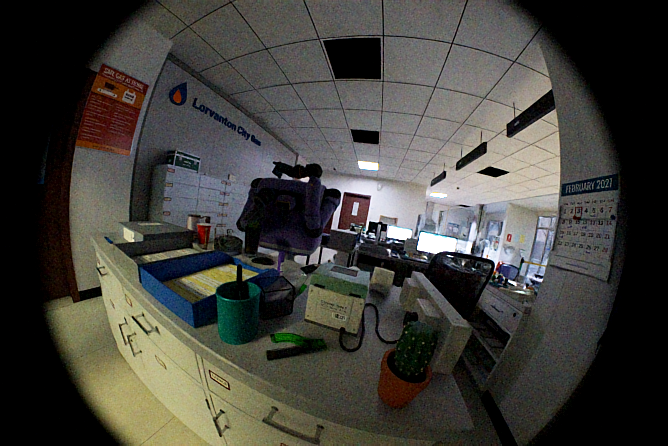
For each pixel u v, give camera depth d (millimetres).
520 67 768
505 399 601
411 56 1168
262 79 1790
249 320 279
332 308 359
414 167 4157
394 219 5996
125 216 1176
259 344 287
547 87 762
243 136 2730
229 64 1477
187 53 1186
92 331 612
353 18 900
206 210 1996
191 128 1799
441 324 296
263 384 213
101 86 592
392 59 1264
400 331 401
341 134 3180
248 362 240
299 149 4398
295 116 2717
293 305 451
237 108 2398
